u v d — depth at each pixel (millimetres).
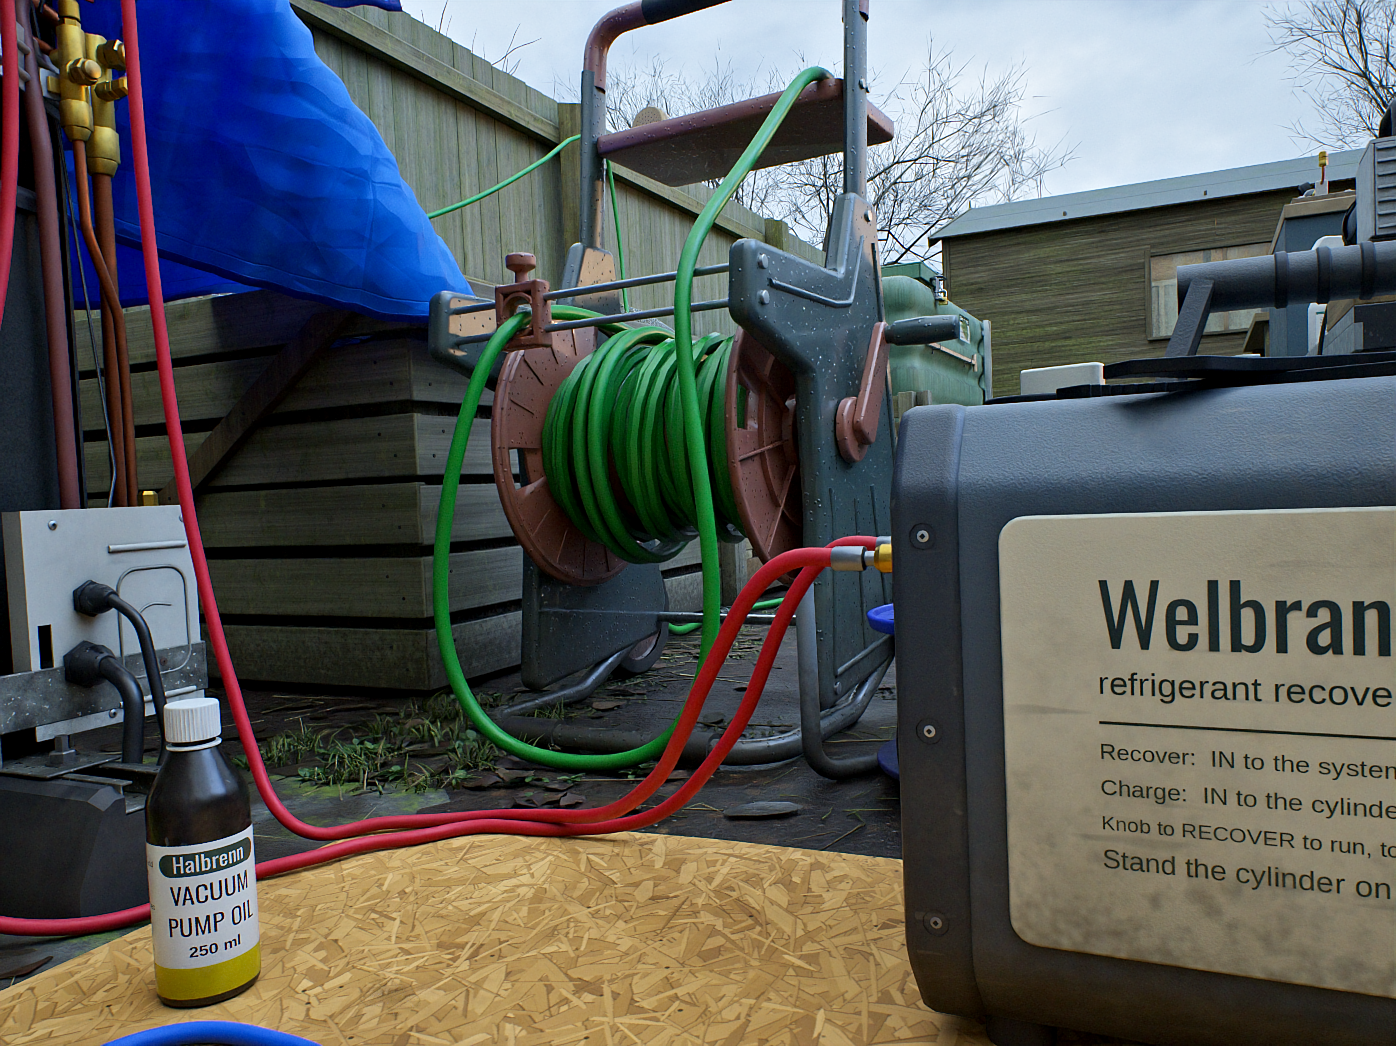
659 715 1345
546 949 643
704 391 1162
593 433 1204
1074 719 451
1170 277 9867
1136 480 439
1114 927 449
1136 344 7154
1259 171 7707
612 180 3858
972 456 476
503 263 3548
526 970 616
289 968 633
